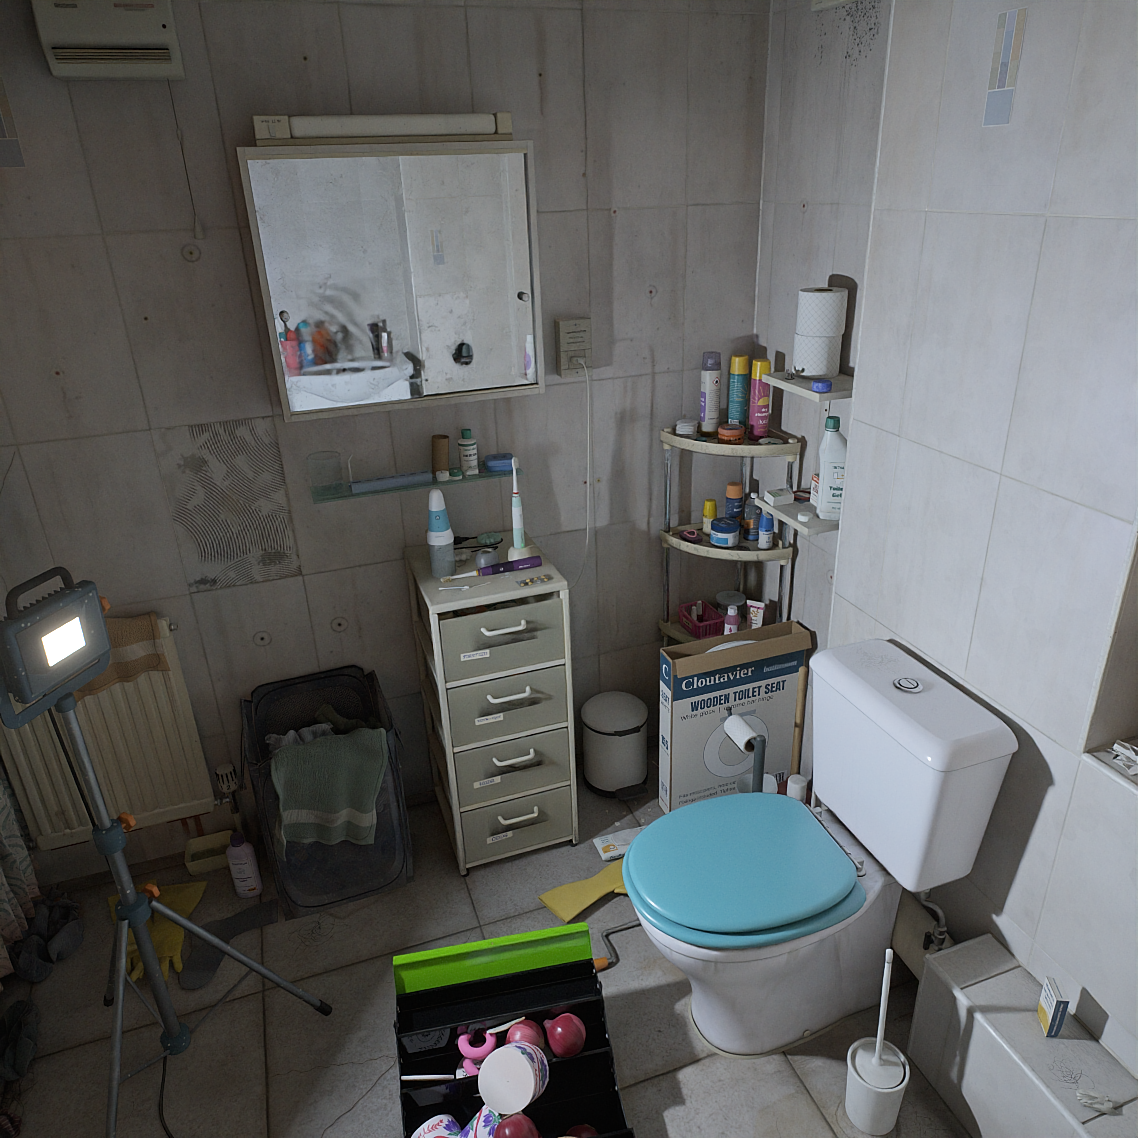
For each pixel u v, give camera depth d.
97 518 2.031
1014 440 1.480
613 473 2.448
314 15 1.801
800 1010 1.810
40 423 1.916
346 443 2.161
